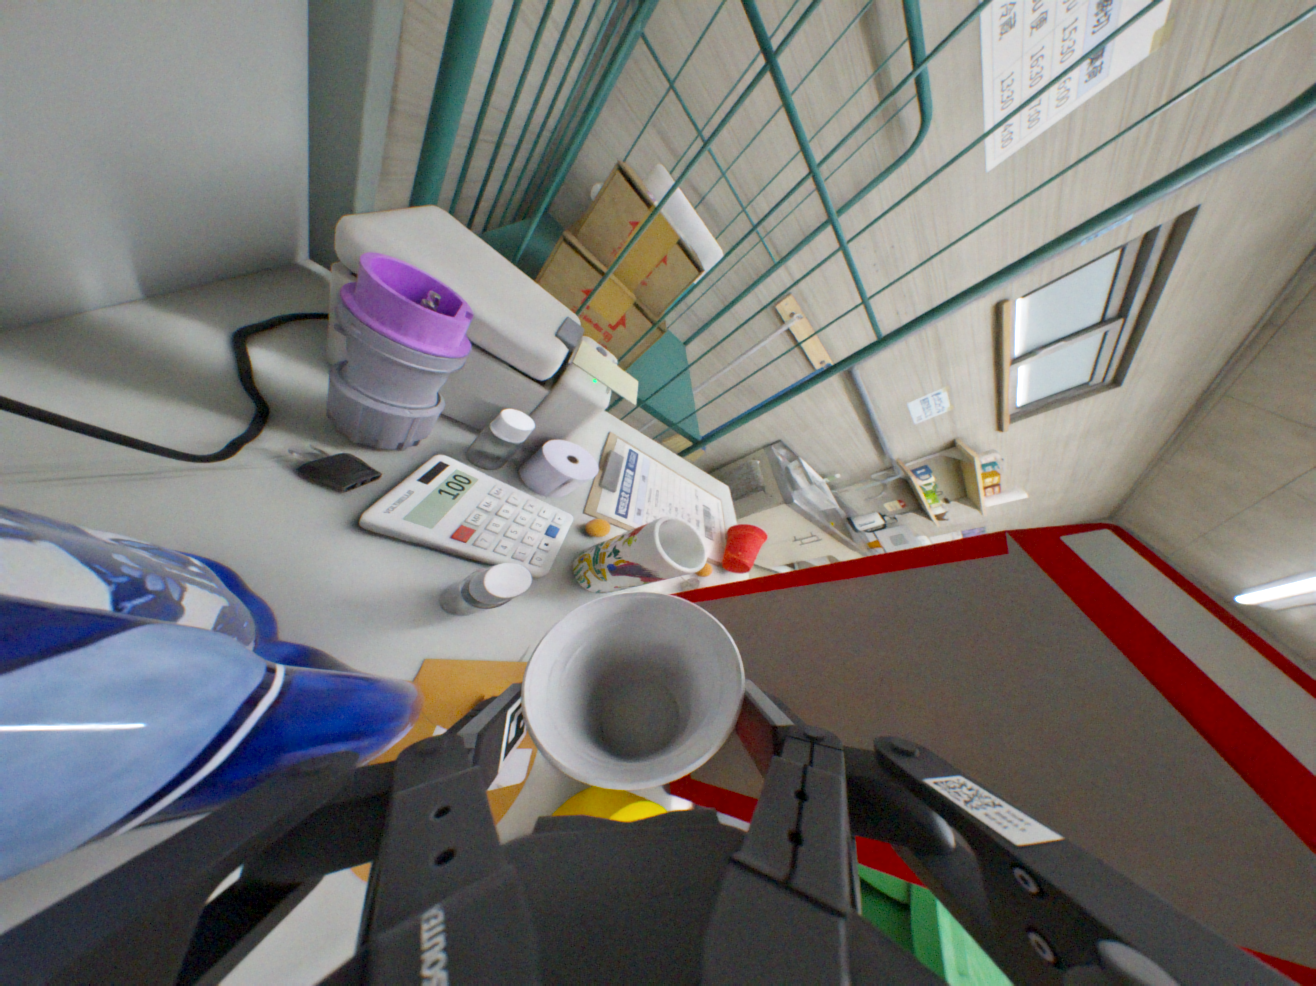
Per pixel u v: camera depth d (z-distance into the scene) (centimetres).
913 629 19.8
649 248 40.4
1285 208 80.8
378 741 8.4
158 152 15.8
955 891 5.2
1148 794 12.6
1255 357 115.8
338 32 18.0
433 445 27.5
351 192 24.2
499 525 26.2
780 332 103.9
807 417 149.4
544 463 29.4
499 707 8.7
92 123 13.5
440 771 5.9
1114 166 73.5
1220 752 12.1
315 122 21.0
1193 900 11.3
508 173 45.4
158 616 8.6
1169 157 72.3
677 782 26.3
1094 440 167.5
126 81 13.6
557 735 9.6
